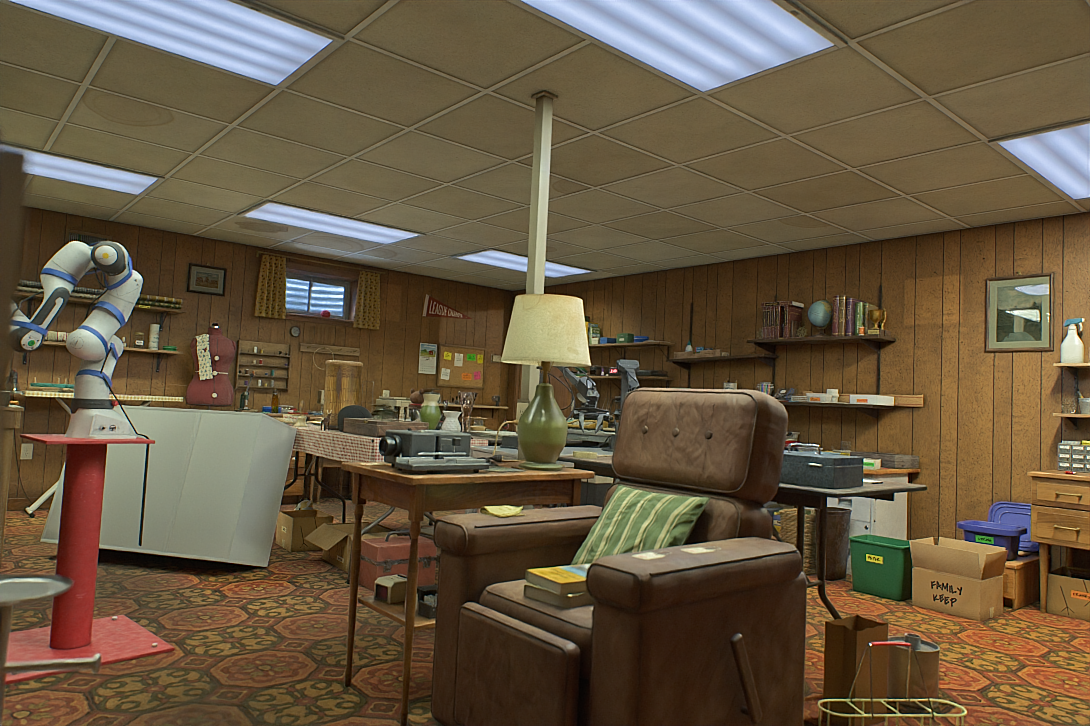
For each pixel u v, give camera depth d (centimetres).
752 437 200.4
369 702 228.7
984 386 457.8
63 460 551.9
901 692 248.5
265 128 355.8
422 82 295.3
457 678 190.5
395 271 734.6
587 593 182.3
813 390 544.3
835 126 319.2
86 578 261.9
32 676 233.4
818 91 285.7
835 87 281.5
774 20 234.1
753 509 199.4
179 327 605.1
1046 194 397.4
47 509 541.5
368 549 366.0
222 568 389.9
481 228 539.7
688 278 640.9
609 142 351.9
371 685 242.2
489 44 261.3
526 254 625.4
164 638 277.4
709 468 205.7
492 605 191.6
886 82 275.3
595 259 632.4
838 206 439.0
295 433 420.2
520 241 575.6
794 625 187.2
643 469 223.8
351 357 703.0
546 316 248.9
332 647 276.7
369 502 658.0
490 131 345.2
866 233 499.0
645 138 344.3
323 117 337.9
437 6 237.7
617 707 153.7
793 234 511.8
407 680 213.5
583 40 255.1
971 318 466.4
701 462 208.3
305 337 674.0
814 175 385.1
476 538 198.5
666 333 655.0
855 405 486.0
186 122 353.0
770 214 463.7
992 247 460.3
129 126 362.4
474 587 199.0
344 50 271.2
